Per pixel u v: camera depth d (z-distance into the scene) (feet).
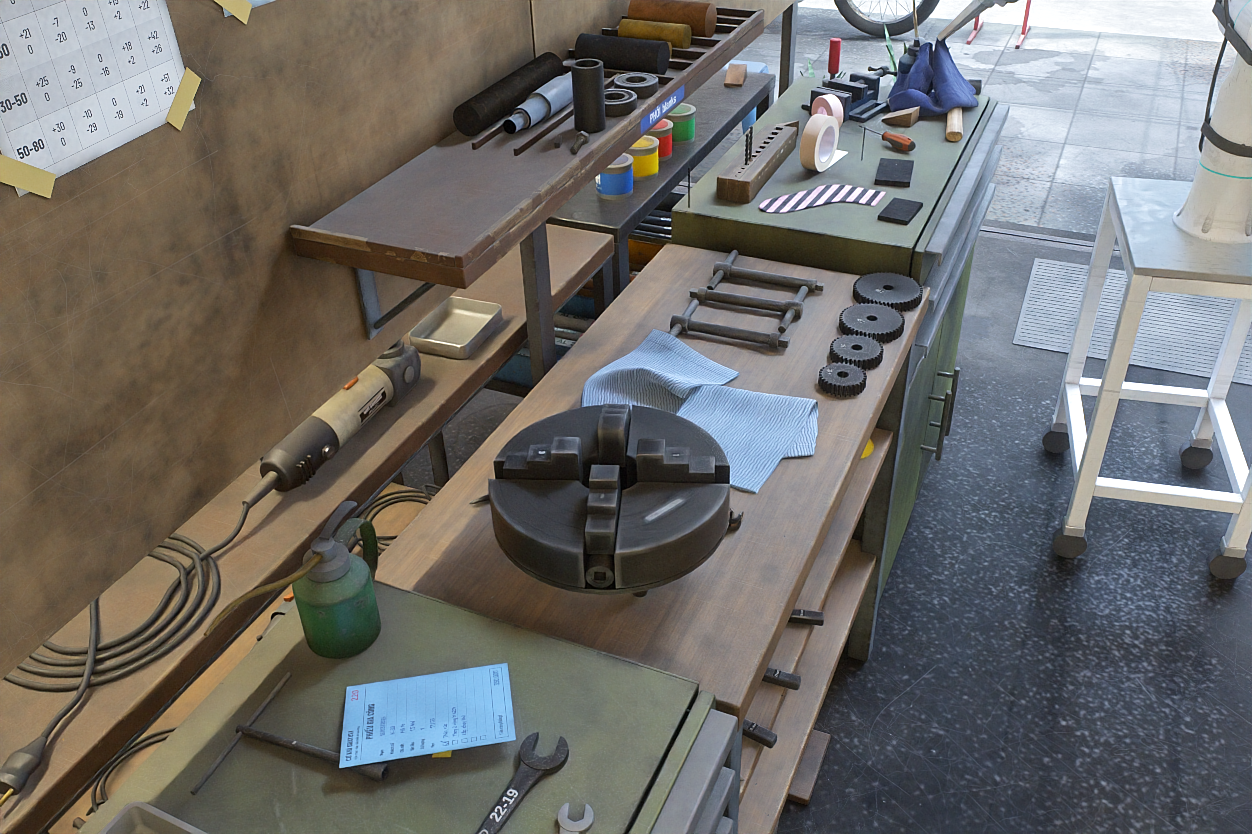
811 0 20.100
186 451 3.046
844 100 7.007
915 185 6.250
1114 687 6.777
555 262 5.589
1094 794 6.156
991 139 6.868
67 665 3.409
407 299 3.582
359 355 3.700
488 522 4.182
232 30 2.872
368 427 4.436
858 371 4.878
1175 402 8.228
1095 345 10.019
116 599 3.659
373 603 3.413
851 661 7.011
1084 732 6.506
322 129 3.282
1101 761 6.335
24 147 2.391
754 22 4.899
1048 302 10.680
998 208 12.507
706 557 3.658
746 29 4.819
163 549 3.859
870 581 6.622
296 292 3.332
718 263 5.716
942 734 6.523
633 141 3.942
